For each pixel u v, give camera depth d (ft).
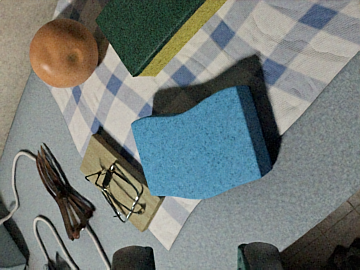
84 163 1.096
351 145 0.645
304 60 0.674
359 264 2.961
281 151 0.741
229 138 0.707
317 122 0.684
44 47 0.868
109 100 1.038
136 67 0.825
